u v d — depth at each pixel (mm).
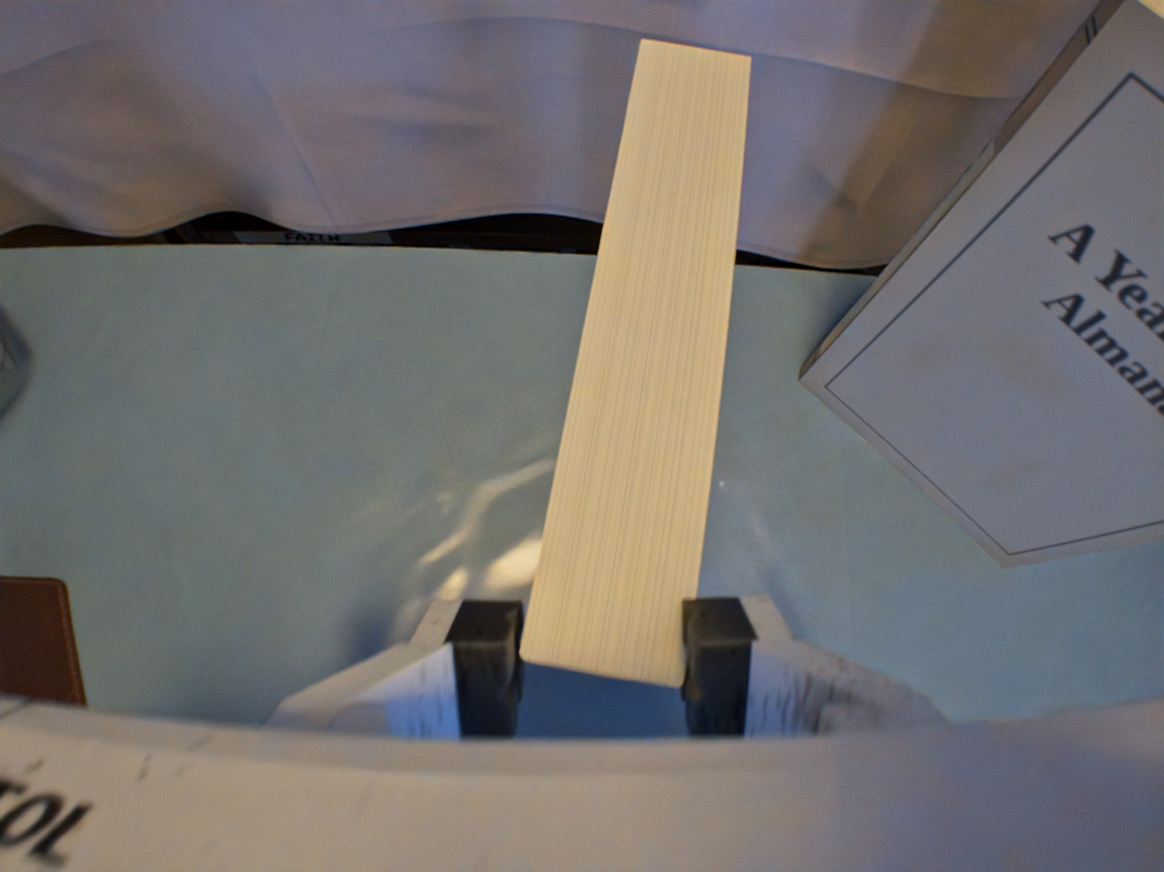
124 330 348
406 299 354
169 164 327
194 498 317
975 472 275
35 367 341
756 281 359
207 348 344
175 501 316
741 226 346
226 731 53
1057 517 249
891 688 68
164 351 344
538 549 310
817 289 358
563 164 329
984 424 249
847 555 310
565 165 329
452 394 336
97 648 291
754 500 319
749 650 84
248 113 273
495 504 317
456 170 330
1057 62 139
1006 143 162
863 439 329
